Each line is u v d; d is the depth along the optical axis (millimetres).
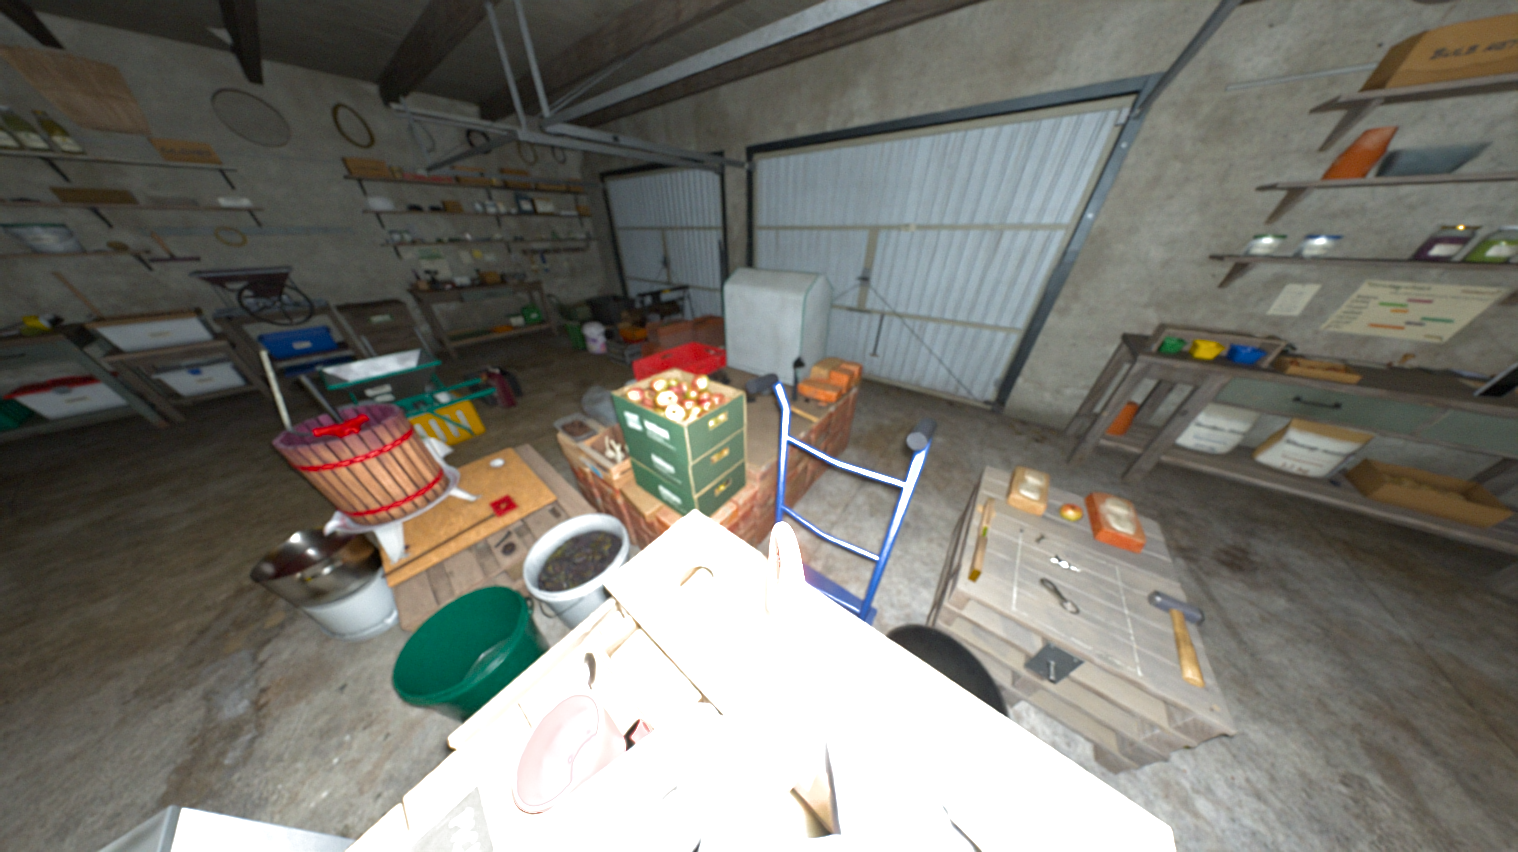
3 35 2140
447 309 4268
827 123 2696
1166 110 1732
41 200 2367
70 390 2429
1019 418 2758
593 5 2150
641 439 1196
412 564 1273
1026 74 1964
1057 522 1239
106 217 2548
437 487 1360
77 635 1316
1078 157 2018
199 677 1190
